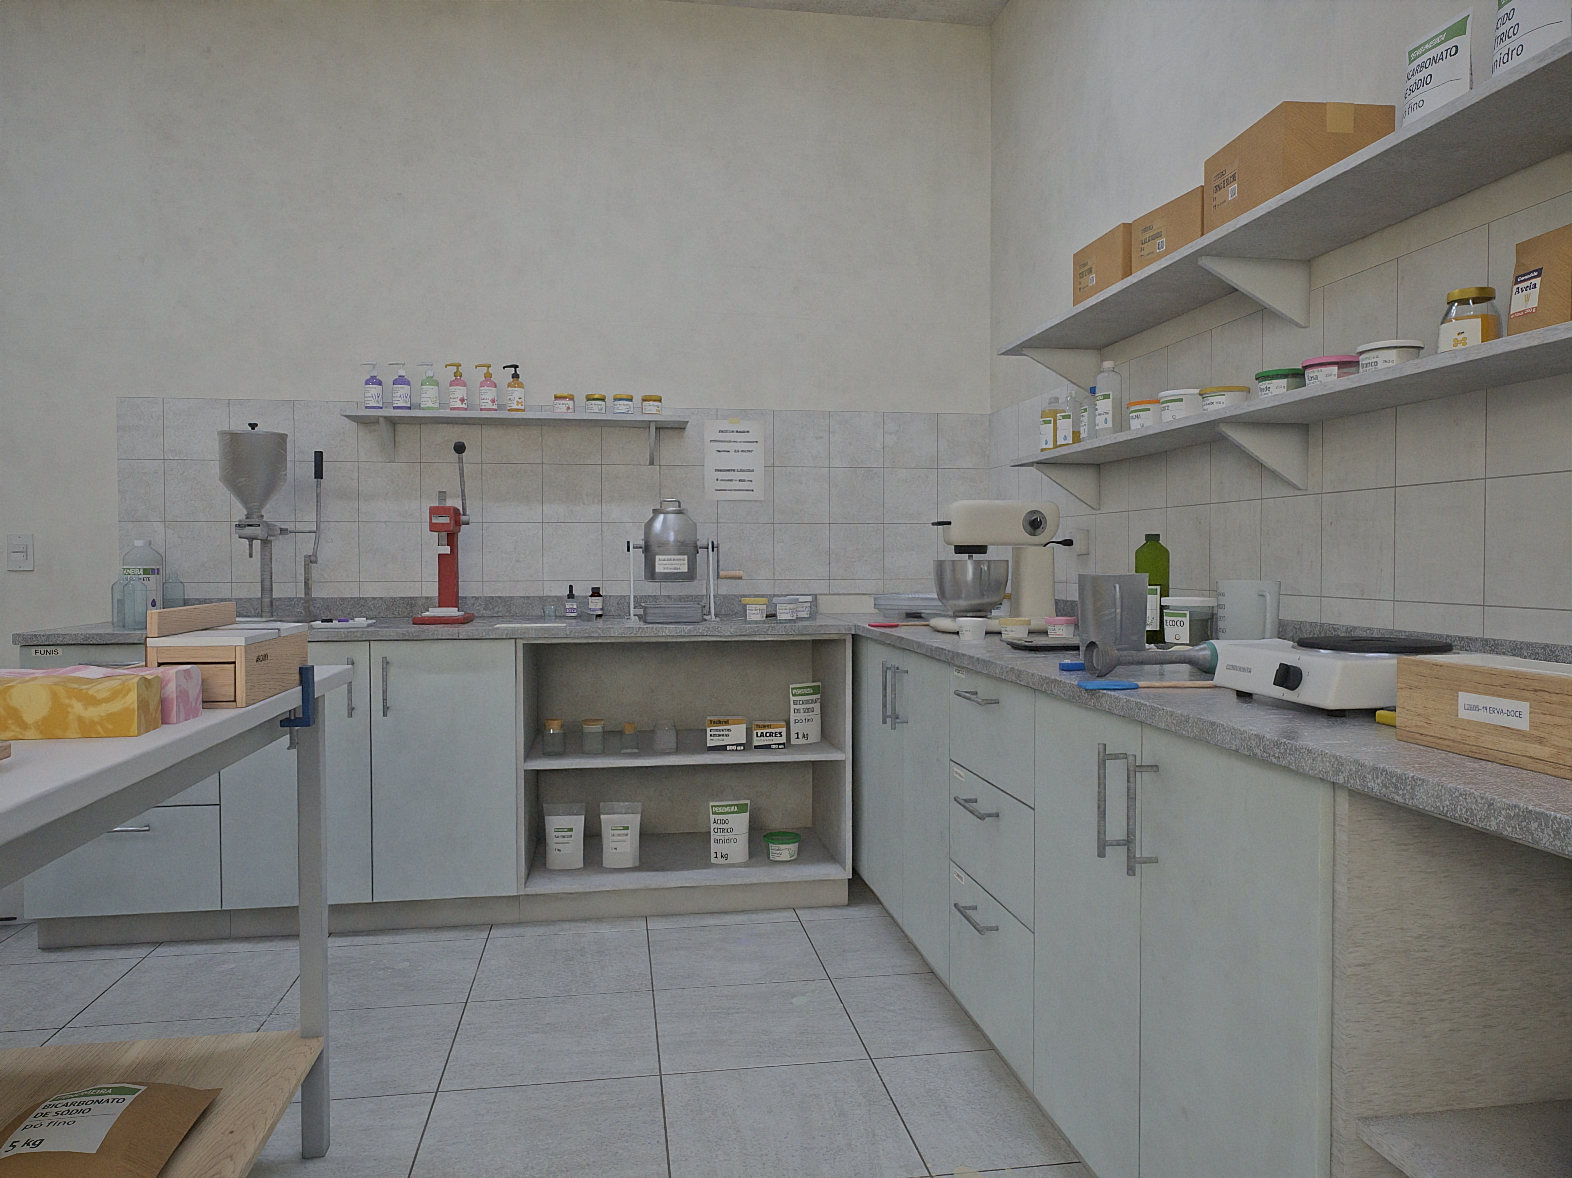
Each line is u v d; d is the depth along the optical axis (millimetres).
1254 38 2329
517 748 3152
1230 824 1334
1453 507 1777
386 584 3650
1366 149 1598
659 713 3784
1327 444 2090
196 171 3533
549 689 3723
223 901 3017
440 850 3106
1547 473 1598
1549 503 1595
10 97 3442
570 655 3732
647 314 3771
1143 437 2389
